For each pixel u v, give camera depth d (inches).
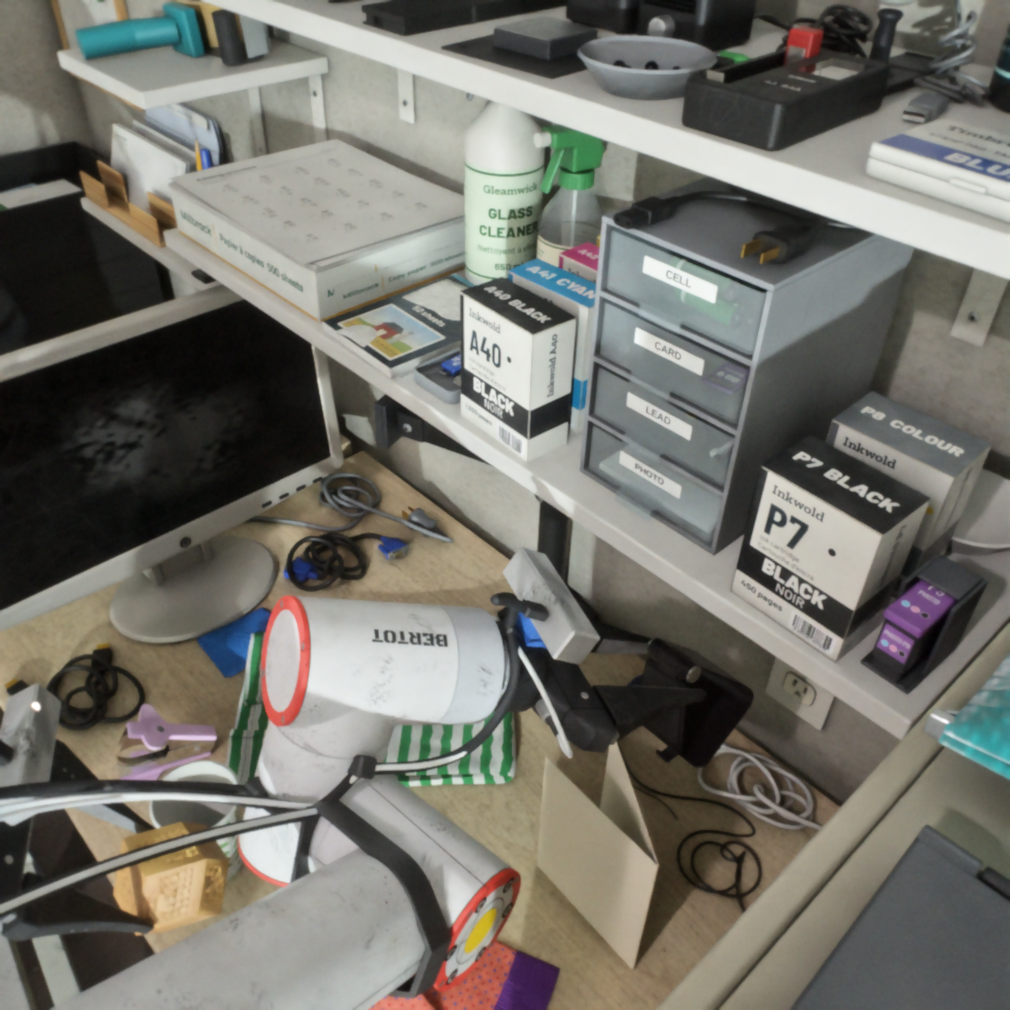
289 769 22.56
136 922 25.94
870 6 24.98
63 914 23.89
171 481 43.12
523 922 34.23
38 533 39.76
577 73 22.20
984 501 26.86
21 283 61.55
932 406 28.57
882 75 19.62
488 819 37.47
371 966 18.55
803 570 22.05
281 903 18.38
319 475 49.02
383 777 23.48
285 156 42.29
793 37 20.10
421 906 19.99
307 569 47.74
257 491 46.75
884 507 20.57
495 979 32.54
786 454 22.05
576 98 20.69
